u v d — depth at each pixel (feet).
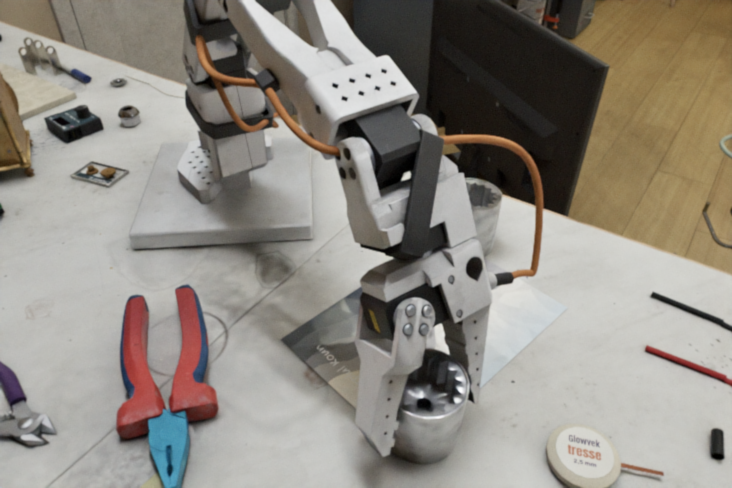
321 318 1.412
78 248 1.623
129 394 1.197
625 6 11.836
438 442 1.069
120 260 1.583
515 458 1.129
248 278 1.527
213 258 1.589
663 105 8.410
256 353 1.332
